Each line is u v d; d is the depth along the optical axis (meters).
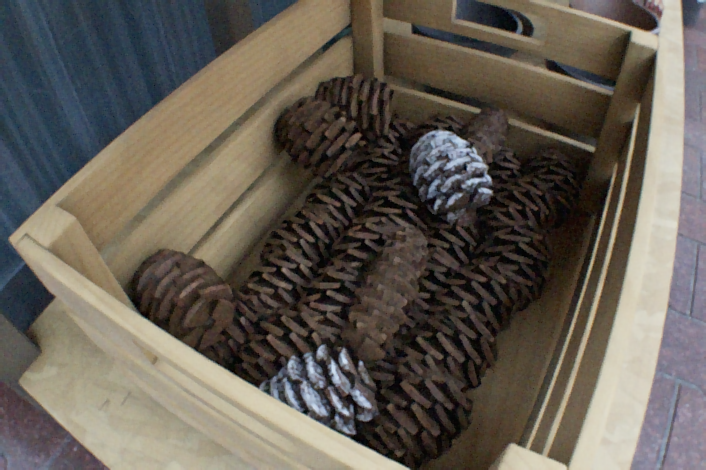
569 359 0.276
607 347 0.185
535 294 0.366
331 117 0.412
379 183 0.452
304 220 0.418
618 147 0.416
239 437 0.255
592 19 0.369
